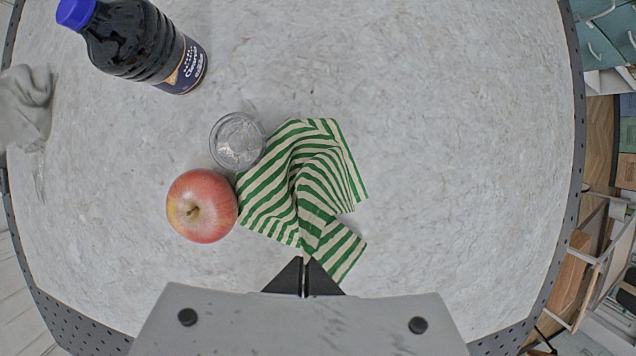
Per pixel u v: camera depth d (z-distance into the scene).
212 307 0.056
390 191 0.245
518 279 0.281
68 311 0.260
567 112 0.246
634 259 0.839
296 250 0.249
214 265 0.248
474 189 0.251
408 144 0.239
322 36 0.220
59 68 0.197
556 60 0.232
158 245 0.242
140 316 0.257
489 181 0.251
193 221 0.181
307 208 0.130
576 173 0.266
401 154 0.240
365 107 0.232
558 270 0.297
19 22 0.162
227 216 0.186
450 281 0.268
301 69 0.224
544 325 1.362
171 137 0.226
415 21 0.221
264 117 0.229
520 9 0.219
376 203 0.246
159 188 0.233
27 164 0.211
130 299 0.252
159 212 0.236
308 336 0.051
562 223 0.278
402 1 0.216
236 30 0.214
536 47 0.228
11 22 0.159
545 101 0.241
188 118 0.225
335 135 0.231
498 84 0.234
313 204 0.131
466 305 0.278
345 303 0.062
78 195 0.227
